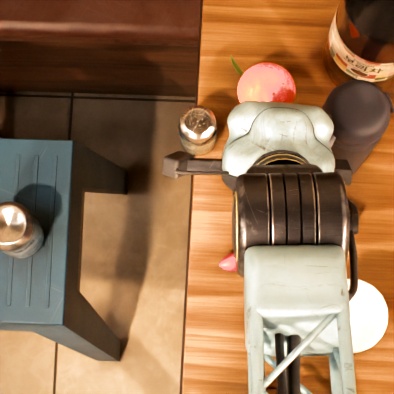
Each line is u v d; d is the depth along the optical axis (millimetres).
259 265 712
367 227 1194
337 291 698
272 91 1147
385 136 1214
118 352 1846
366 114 997
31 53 1725
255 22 1239
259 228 734
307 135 881
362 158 1097
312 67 1229
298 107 891
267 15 1241
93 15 1525
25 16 1526
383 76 1131
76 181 1489
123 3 1528
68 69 1812
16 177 1456
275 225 734
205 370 1166
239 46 1234
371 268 1186
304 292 698
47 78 1874
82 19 1524
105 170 1703
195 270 1186
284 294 697
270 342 726
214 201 1201
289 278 705
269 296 697
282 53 1232
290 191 743
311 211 735
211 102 1222
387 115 1003
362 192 1202
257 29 1238
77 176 1495
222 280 1184
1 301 1426
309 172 817
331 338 721
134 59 1740
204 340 1172
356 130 997
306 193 742
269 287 701
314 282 702
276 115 873
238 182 757
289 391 693
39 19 1525
